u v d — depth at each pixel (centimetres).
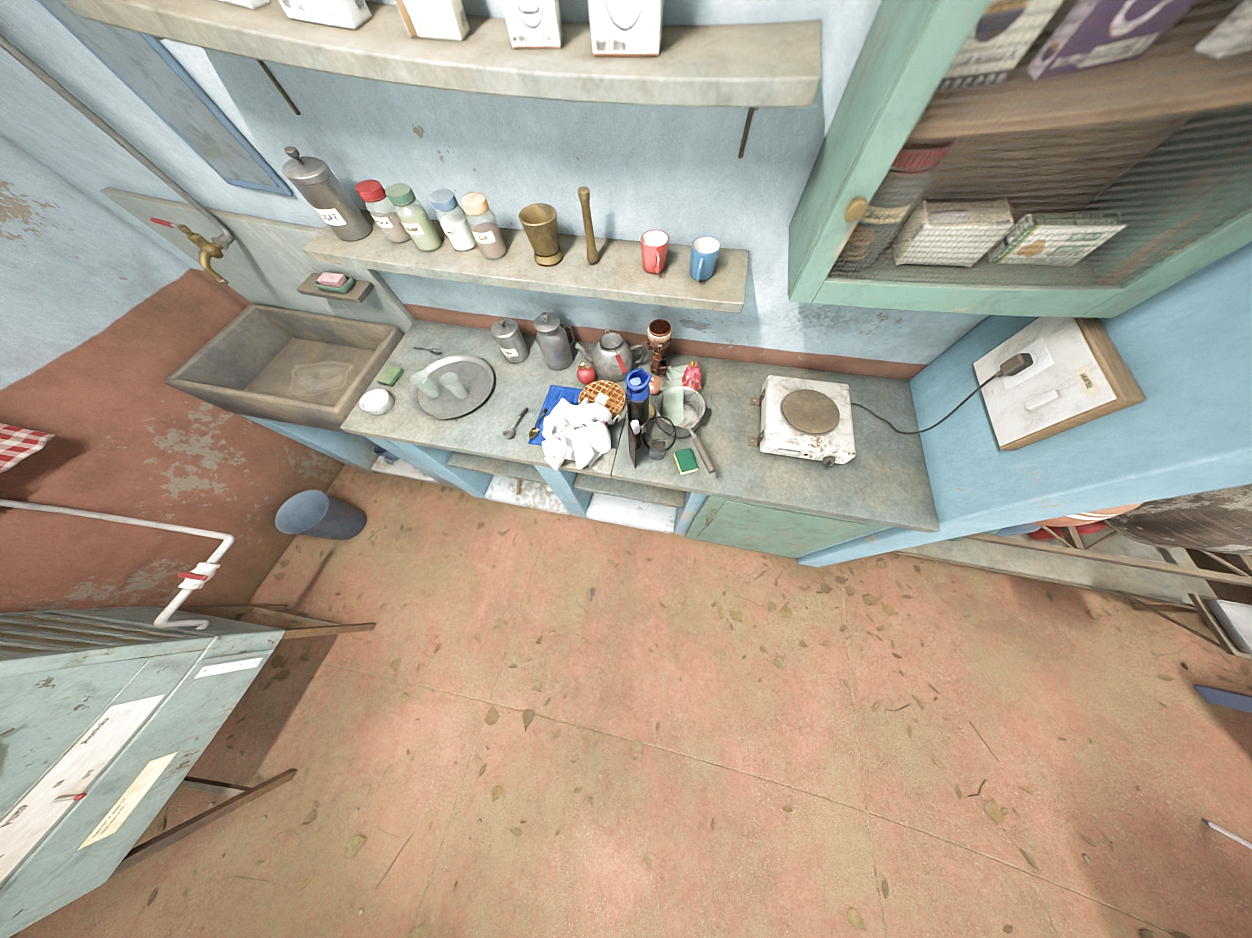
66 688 84.0
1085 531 133.7
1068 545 115.0
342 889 124.7
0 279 106.7
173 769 103.6
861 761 133.3
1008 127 45.1
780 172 68.6
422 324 129.6
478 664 152.0
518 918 119.3
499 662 152.0
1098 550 146.1
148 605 139.4
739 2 53.3
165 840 107.2
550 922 118.6
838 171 52.7
